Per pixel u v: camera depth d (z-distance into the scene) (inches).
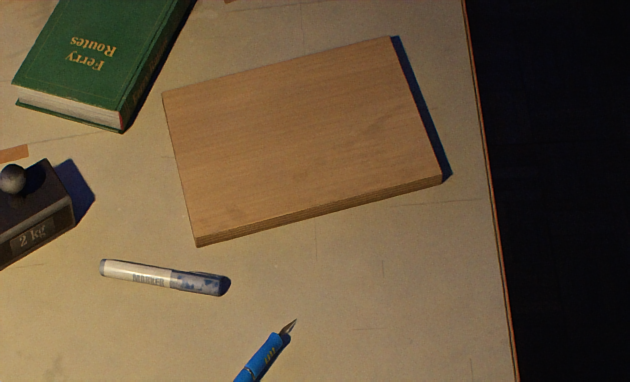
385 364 52.88
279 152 58.70
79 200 59.32
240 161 58.66
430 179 57.16
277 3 64.85
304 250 56.41
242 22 64.39
